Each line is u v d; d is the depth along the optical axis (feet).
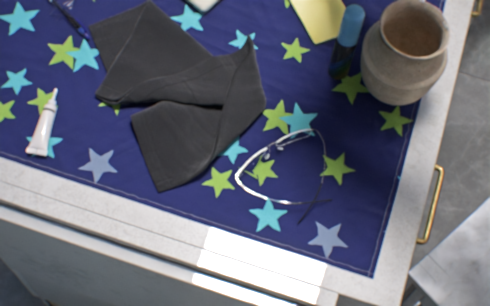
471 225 3.680
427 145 3.628
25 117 3.610
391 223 3.462
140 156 3.549
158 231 3.408
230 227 3.424
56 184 3.482
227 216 3.445
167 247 3.381
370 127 3.651
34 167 3.508
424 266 3.588
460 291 3.544
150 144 3.549
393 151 3.603
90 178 3.496
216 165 3.544
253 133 3.617
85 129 3.596
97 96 3.642
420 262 3.596
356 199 3.499
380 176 3.549
